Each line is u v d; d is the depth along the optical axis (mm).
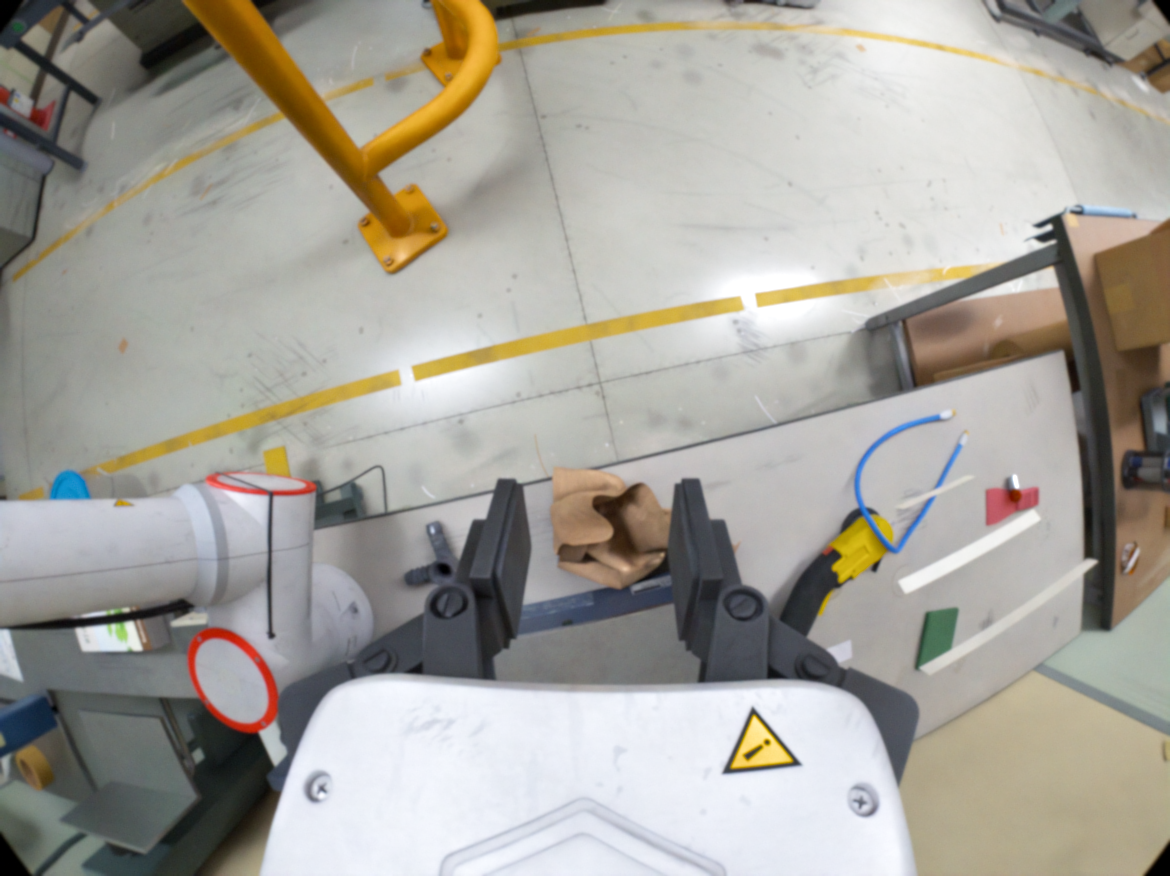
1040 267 666
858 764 54
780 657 91
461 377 1315
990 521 591
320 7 1312
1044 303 1228
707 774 56
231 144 1295
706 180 1349
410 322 1312
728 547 120
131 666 494
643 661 403
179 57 1286
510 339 1321
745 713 64
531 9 1340
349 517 1228
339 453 1299
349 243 1308
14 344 1237
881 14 1397
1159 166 1485
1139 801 242
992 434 596
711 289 1343
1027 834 316
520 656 399
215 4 375
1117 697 416
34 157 948
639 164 1342
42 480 1241
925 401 591
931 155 1386
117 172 1271
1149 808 222
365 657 91
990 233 1390
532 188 1330
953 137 1394
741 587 102
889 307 1365
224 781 633
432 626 95
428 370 1311
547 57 1339
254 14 443
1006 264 753
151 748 491
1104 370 558
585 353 1328
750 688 67
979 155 1398
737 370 1342
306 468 1294
